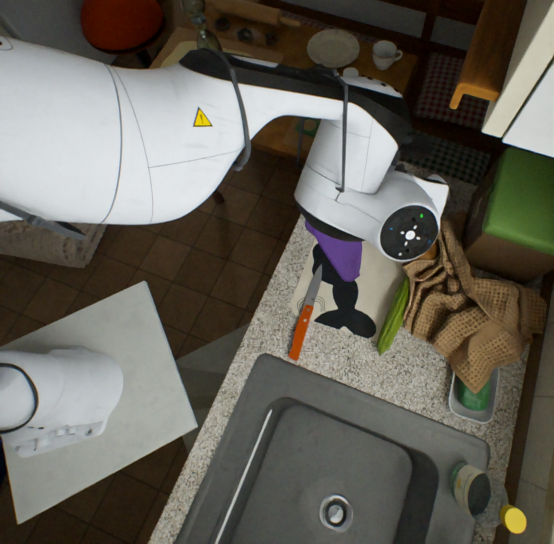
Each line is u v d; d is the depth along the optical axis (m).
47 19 1.769
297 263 0.810
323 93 0.314
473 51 0.287
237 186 1.932
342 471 0.816
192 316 1.684
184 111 0.240
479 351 0.697
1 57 0.181
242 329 1.651
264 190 1.924
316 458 0.825
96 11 1.574
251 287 1.734
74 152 0.200
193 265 1.773
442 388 0.718
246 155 0.287
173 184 0.249
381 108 0.358
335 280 0.795
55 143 0.193
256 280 1.747
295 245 0.826
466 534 0.631
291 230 1.841
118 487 1.441
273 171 1.966
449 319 0.716
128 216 0.249
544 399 0.654
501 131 0.299
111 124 0.210
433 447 0.679
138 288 0.782
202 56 0.255
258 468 0.810
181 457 1.479
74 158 0.201
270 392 0.712
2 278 1.745
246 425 0.691
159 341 0.742
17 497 0.645
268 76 0.274
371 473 0.815
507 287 0.712
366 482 0.808
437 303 0.755
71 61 0.207
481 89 0.274
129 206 0.239
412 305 0.750
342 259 0.810
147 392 0.708
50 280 1.743
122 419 0.690
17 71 0.183
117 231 1.836
